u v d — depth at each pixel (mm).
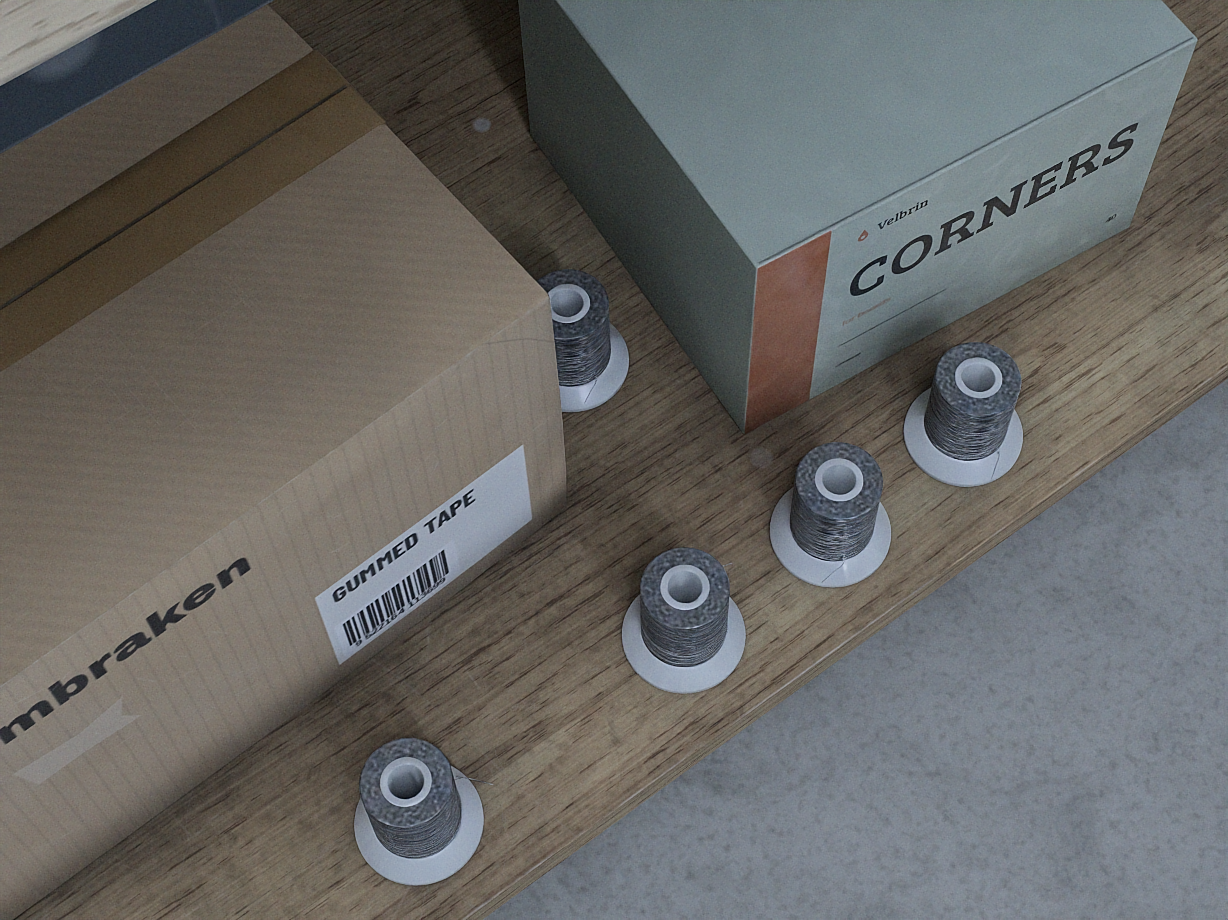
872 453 932
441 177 1008
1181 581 1139
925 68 858
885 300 902
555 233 992
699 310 907
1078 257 979
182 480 730
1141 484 1167
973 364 893
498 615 898
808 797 1085
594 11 876
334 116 803
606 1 879
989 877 1063
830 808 1082
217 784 865
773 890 1062
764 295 835
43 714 728
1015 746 1096
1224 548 1148
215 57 818
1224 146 1007
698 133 845
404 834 808
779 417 942
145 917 839
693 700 878
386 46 1047
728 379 918
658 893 1063
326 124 801
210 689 803
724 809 1083
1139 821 1076
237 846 852
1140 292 969
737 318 865
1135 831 1073
